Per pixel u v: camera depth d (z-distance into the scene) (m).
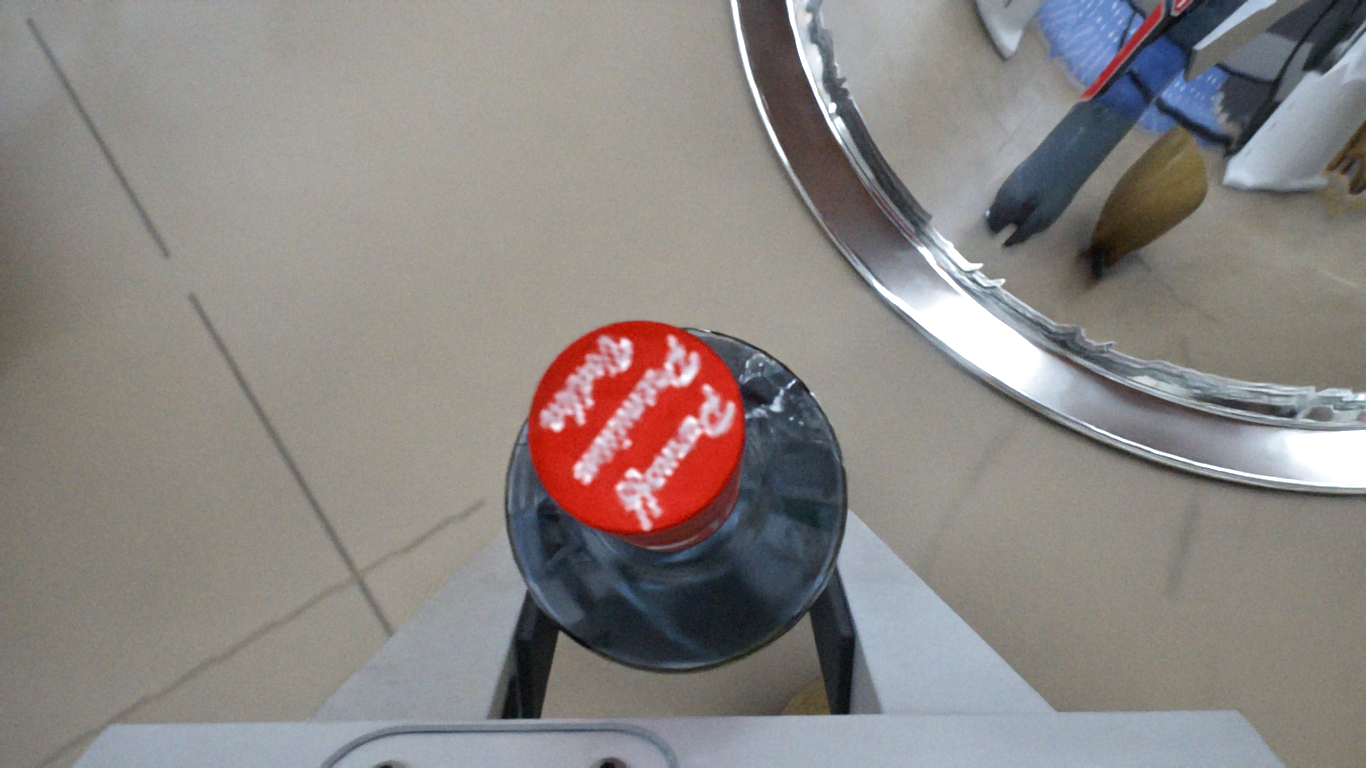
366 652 0.203
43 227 0.230
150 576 0.208
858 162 0.229
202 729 0.066
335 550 0.209
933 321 0.220
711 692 0.200
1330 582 0.205
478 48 0.242
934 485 0.211
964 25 0.187
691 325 0.222
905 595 0.118
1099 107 0.173
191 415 0.217
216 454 0.215
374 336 0.222
